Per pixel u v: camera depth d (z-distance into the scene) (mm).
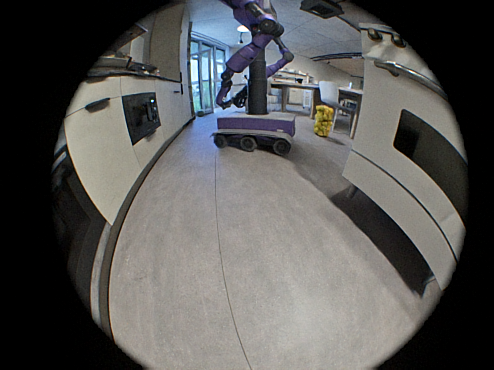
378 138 332
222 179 786
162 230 499
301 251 454
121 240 404
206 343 185
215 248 462
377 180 394
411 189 250
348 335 171
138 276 305
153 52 722
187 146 1257
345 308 260
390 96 203
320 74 4800
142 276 312
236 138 1102
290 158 987
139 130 640
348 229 509
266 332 237
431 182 158
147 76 526
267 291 347
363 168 443
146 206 604
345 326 205
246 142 1019
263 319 273
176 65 1139
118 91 276
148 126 766
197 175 825
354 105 4175
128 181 546
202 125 2010
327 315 257
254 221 563
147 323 167
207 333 216
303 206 624
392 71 117
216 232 517
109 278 220
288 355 163
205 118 2604
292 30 1708
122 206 509
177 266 386
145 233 471
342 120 3186
